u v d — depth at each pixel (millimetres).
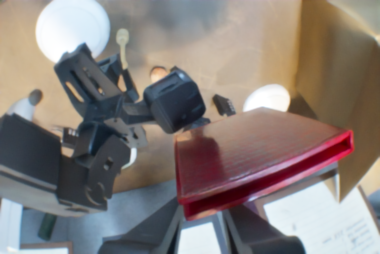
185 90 207
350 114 363
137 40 401
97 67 215
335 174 408
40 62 378
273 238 82
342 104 386
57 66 211
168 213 114
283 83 557
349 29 293
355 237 315
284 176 113
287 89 576
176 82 210
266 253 68
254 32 436
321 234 340
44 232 452
